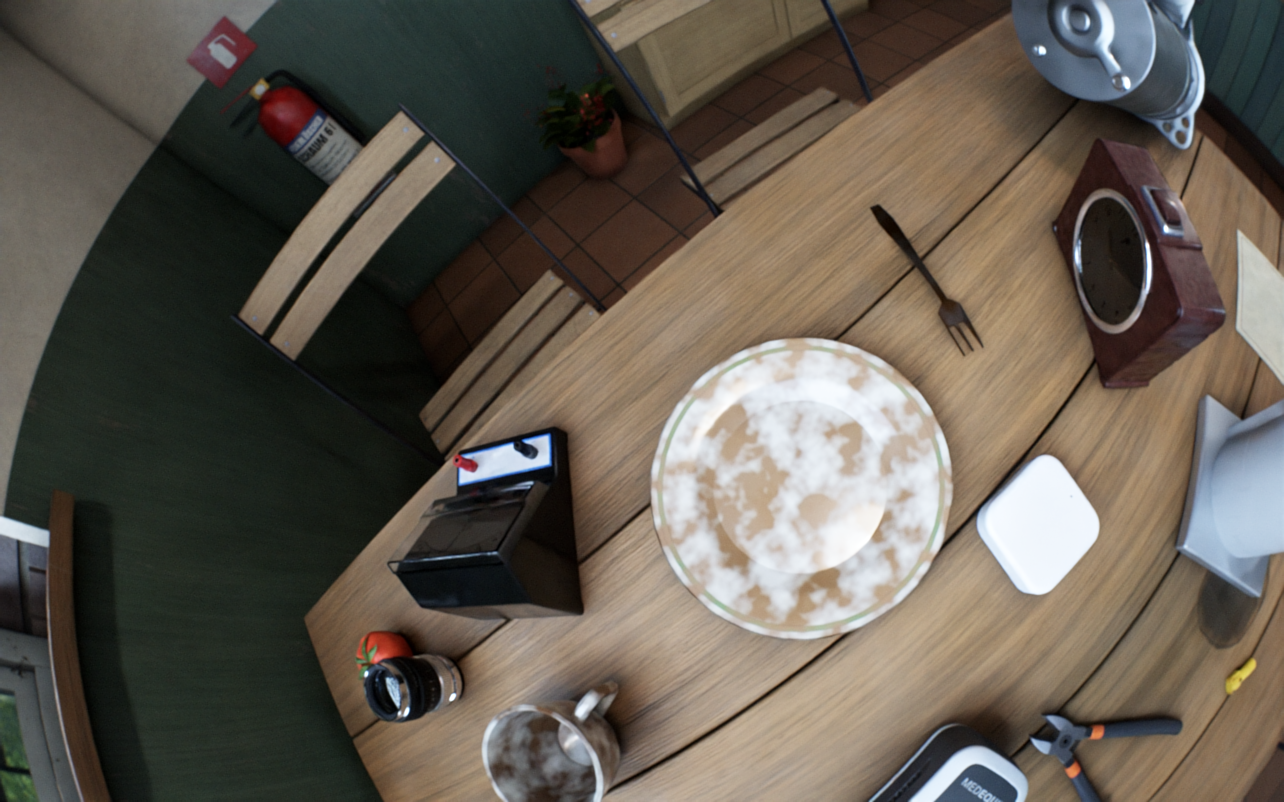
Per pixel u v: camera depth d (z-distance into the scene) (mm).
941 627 240
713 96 1434
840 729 242
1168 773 126
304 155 897
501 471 349
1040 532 217
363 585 397
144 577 289
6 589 139
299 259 541
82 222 346
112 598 236
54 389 249
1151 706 157
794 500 287
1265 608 120
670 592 304
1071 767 167
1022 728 198
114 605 234
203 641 317
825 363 297
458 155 1326
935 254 304
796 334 325
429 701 287
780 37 1266
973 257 293
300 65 788
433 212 1429
